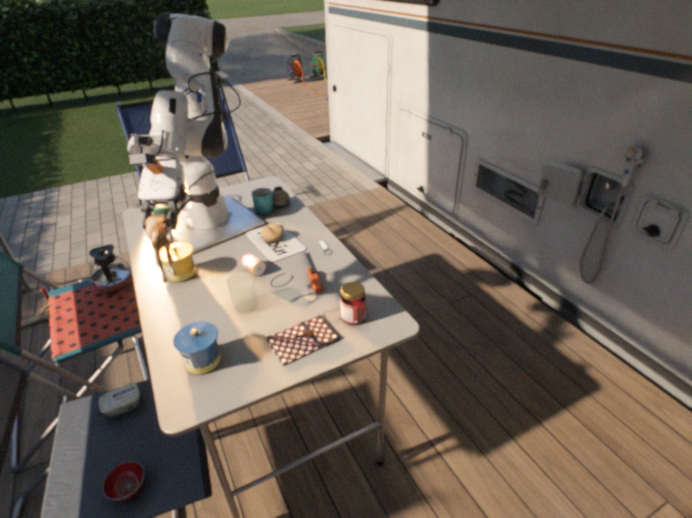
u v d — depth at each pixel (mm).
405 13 2877
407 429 1725
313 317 1252
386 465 1604
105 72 5942
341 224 3061
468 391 1867
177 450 1200
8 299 1512
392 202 3314
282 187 1798
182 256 1362
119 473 1125
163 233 941
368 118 3693
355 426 1742
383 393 1370
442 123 2849
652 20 1605
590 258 2137
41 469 1621
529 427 1716
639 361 2050
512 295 2381
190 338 1064
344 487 1541
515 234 2548
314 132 4689
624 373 1921
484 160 2606
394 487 1537
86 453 1198
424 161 3141
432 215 3259
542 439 1672
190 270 1407
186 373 1093
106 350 2119
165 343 1181
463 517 1447
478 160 2638
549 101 2096
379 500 1501
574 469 1570
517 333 2143
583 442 1656
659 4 1570
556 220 2257
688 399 1885
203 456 1183
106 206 3386
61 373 1466
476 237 2873
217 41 1324
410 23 2860
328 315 1257
